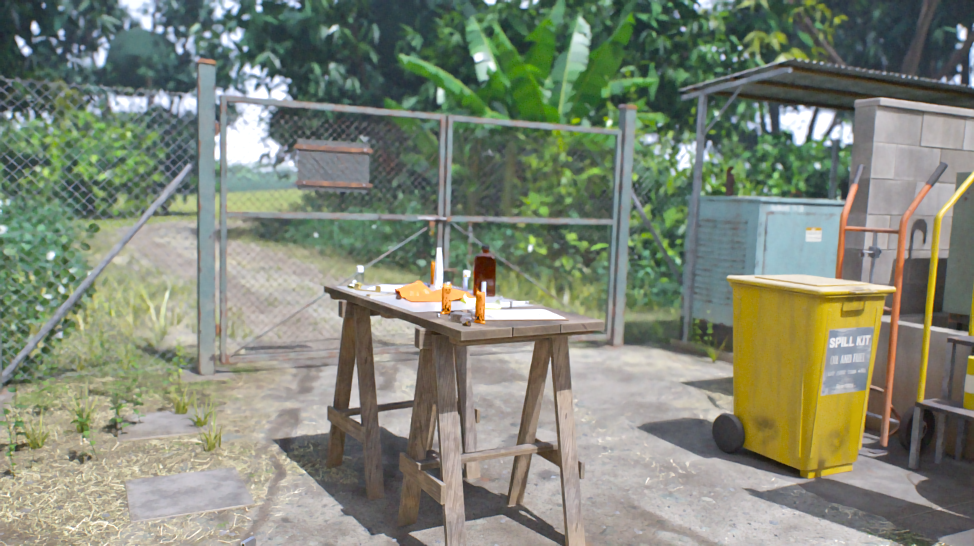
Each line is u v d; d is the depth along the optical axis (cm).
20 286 462.9
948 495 338.3
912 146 446.2
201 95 482.5
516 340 276.0
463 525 254.6
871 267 402.4
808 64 559.1
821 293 331.6
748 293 369.3
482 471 346.9
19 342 465.4
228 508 296.8
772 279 364.4
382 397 465.8
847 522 305.8
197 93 485.0
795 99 687.5
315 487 321.3
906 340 415.2
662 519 301.9
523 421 298.2
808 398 343.9
